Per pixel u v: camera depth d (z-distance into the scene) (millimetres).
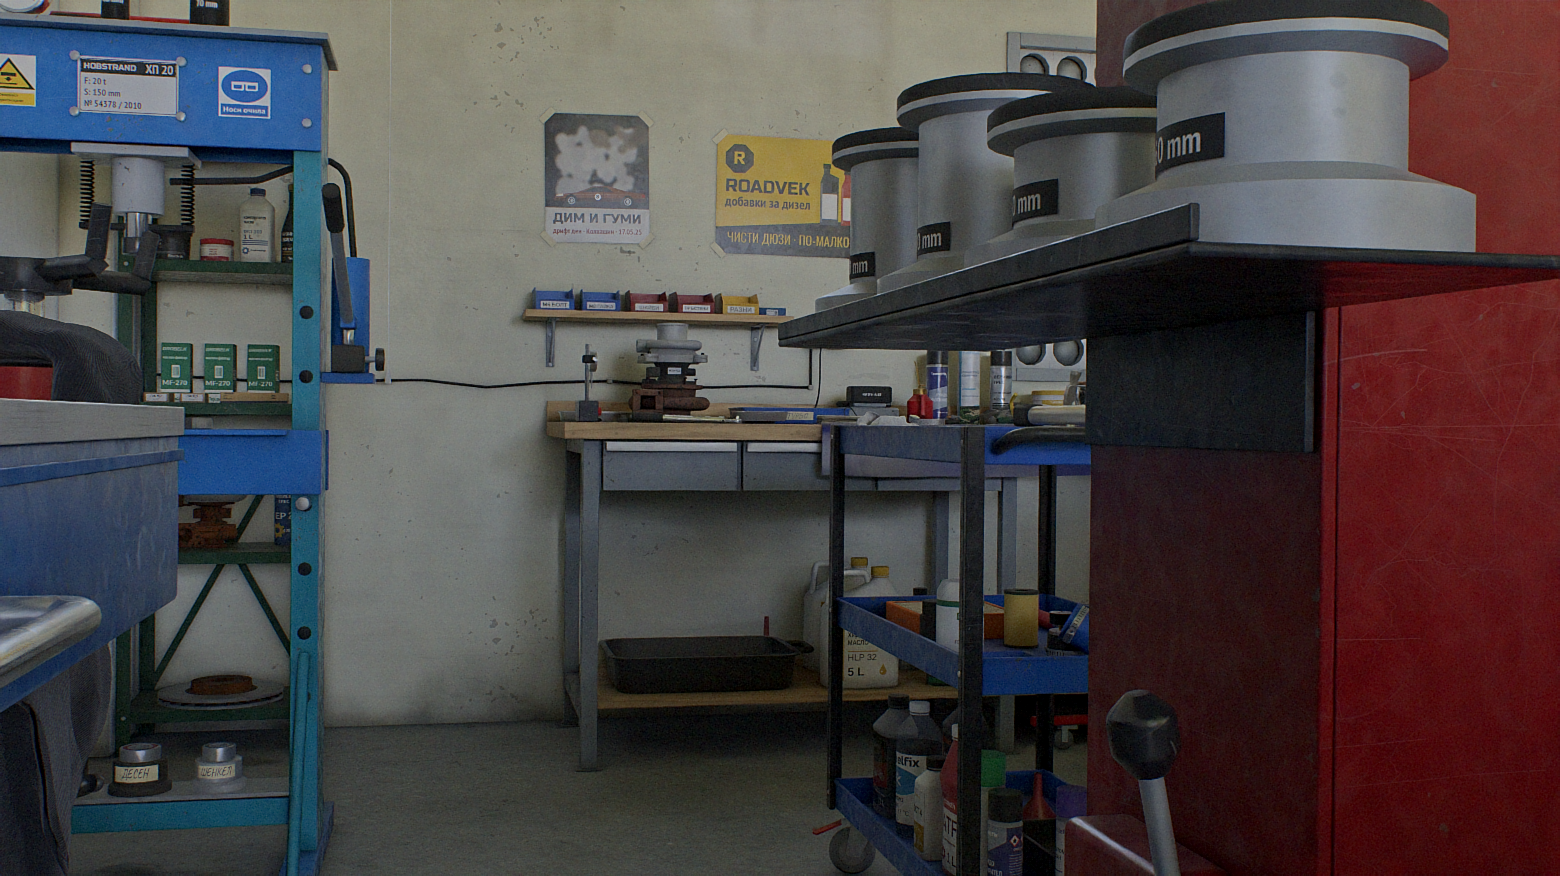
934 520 4427
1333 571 675
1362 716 679
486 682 4240
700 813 3269
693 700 3716
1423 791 686
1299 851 689
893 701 2781
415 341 4187
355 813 3240
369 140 4154
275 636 4116
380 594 4175
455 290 4209
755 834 3106
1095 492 909
